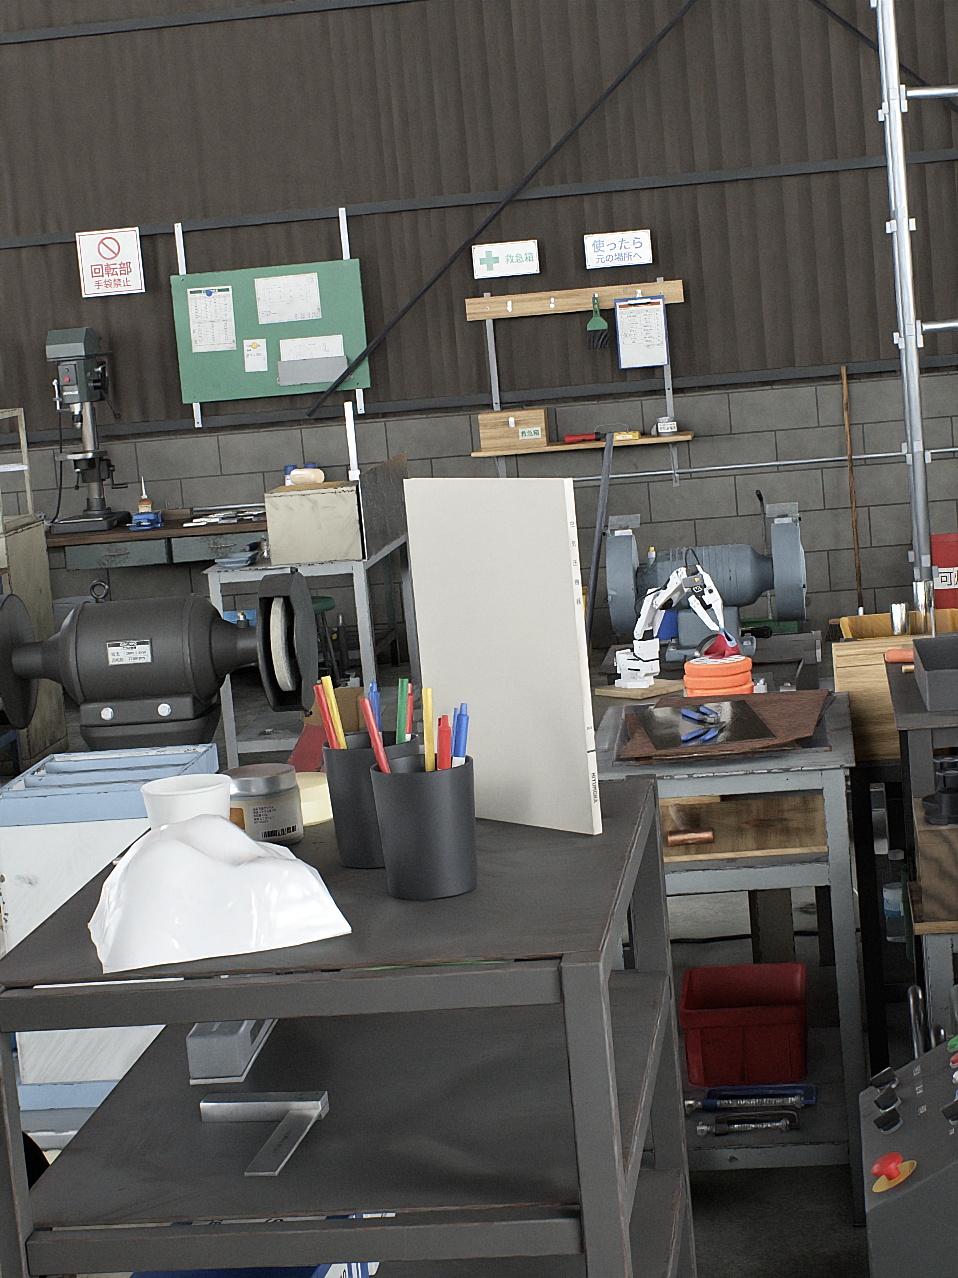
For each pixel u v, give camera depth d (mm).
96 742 7064
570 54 12600
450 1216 1935
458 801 2098
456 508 2363
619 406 12699
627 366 12614
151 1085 2314
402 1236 1925
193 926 1981
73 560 12328
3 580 10669
